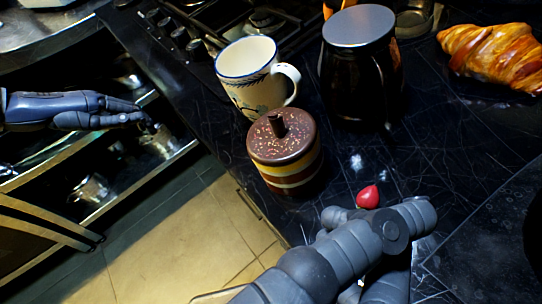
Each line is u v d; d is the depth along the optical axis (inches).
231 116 19.28
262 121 13.91
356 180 14.08
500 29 14.24
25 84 58.30
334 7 15.07
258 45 16.57
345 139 15.67
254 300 3.30
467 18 18.47
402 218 4.31
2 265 51.57
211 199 59.49
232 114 19.37
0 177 45.88
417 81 16.64
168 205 61.65
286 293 3.34
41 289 58.24
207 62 23.30
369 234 4.04
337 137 15.89
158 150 59.09
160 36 28.30
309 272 3.53
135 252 57.13
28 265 53.91
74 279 57.41
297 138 12.68
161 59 26.27
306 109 17.77
